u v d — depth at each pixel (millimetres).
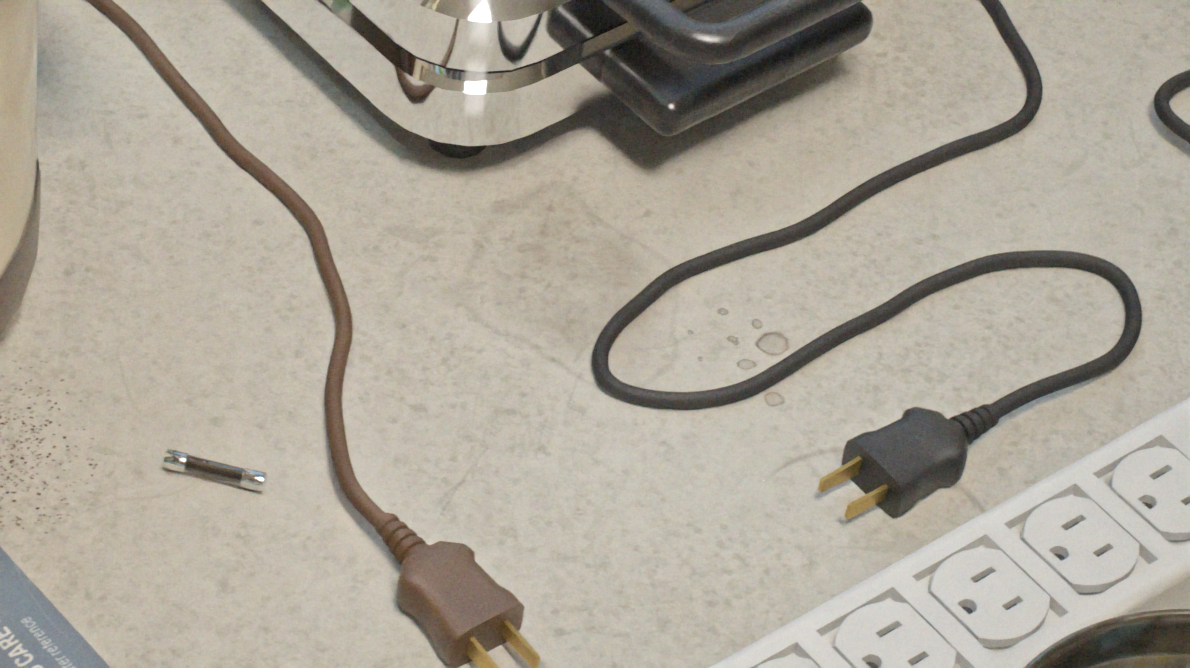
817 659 910
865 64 1156
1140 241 1098
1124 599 937
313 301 1042
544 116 1079
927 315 1062
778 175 1107
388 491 983
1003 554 945
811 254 1079
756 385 1024
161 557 956
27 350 1015
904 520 992
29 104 967
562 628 949
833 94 1142
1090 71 1164
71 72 1116
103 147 1088
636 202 1091
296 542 965
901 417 1011
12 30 924
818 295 1064
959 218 1099
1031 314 1066
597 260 1068
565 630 948
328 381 1008
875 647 914
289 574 955
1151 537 956
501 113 1065
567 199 1089
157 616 939
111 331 1024
